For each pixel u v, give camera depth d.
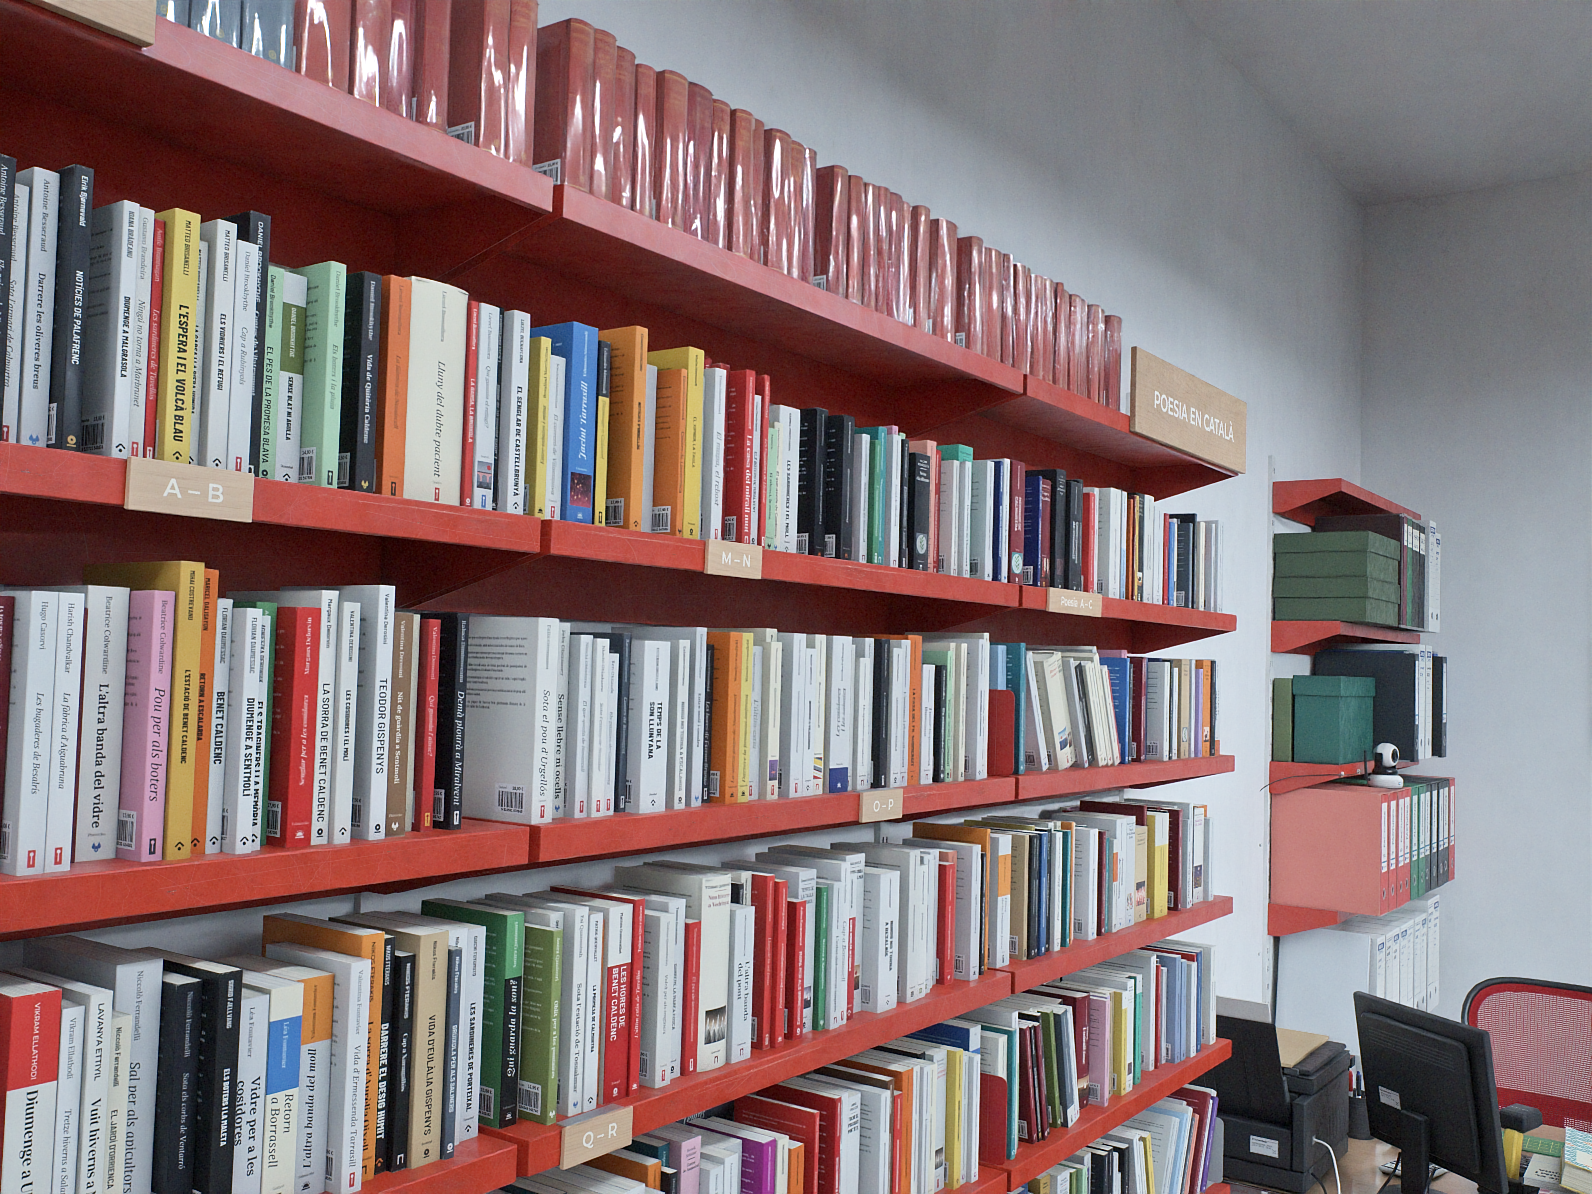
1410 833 4.143
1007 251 2.757
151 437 1.097
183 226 1.108
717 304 1.875
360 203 1.499
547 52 1.482
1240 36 3.665
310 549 1.456
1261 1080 3.150
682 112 1.598
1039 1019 2.347
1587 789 4.462
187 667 1.114
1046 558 2.390
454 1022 1.329
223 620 1.154
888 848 2.034
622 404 1.545
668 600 1.911
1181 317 3.519
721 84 2.034
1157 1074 2.757
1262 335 4.037
